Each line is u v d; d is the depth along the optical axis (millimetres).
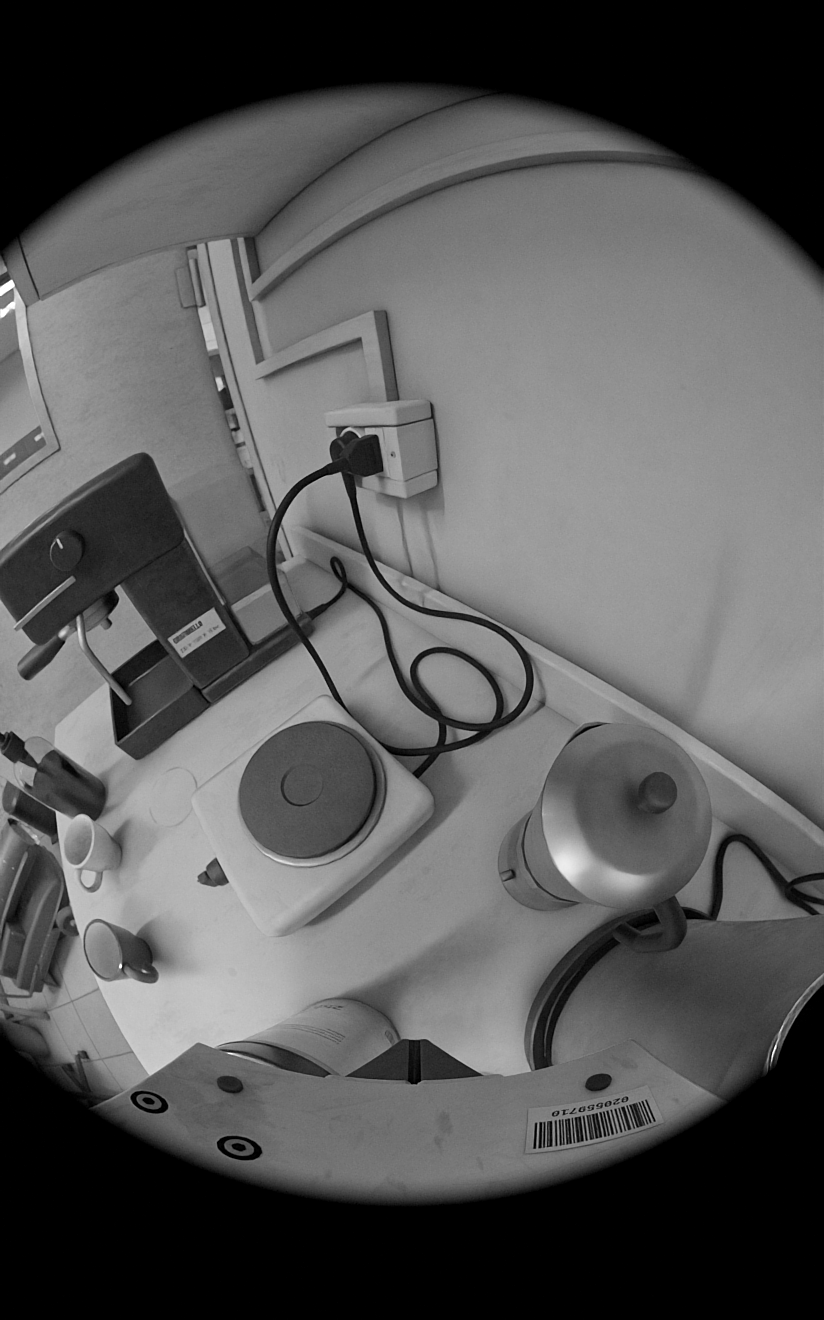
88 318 193
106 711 379
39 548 154
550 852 102
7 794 726
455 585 361
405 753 278
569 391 153
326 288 202
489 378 185
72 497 163
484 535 287
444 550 341
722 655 165
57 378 223
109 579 216
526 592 289
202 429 491
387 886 217
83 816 209
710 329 65
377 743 262
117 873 213
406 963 171
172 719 327
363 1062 76
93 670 521
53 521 156
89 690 525
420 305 171
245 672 379
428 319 177
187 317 330
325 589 506
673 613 186
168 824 259
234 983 153
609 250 67
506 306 136
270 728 337
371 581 444
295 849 192
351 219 116
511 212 75
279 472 525
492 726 274
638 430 138
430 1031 128
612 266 75
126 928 171
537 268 103
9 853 484
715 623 161
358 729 270
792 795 133
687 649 188
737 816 169
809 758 115
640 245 52
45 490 314
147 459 197
